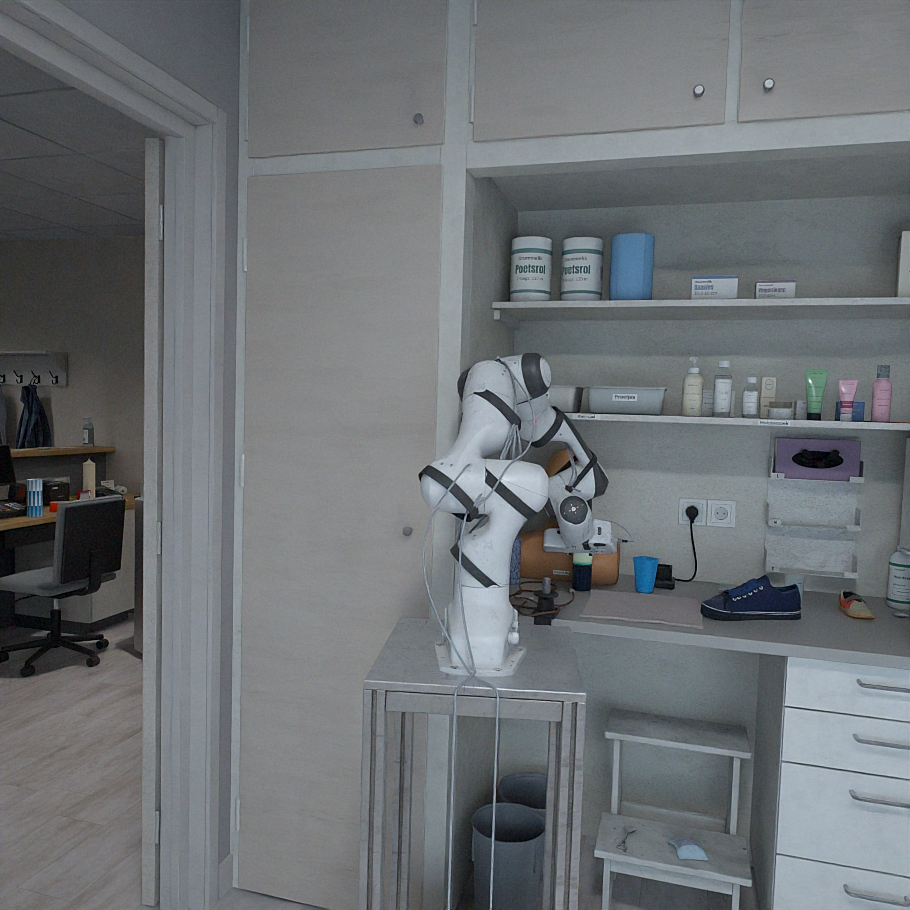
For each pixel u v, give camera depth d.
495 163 1.919
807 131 1.713
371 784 1.379
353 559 2.070
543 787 2.503
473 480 1.480
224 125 2.034
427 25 1.935
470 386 1.614
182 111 1.921
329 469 2.077
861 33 1.659
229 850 2.250
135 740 3.201
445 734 2.036
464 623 1.408
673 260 2.410
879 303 1.967
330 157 2.046
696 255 2.389
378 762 1.368
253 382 2.130
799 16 1.692
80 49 1.596
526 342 2.557
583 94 1.834
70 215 4.770
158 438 2.068
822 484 2.314
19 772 2.899
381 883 1.392
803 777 1.824
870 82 1.659
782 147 1.729
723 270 2.369
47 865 2.329
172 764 2.090
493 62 1.892
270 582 2.147
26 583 3.938
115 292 5.372
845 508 2.299
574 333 2.510
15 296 5.625
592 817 2.576
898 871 1.776
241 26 2.101
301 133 2.049
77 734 3.241
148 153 2.019
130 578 4.867
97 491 5.007
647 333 2.444
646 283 2.205
